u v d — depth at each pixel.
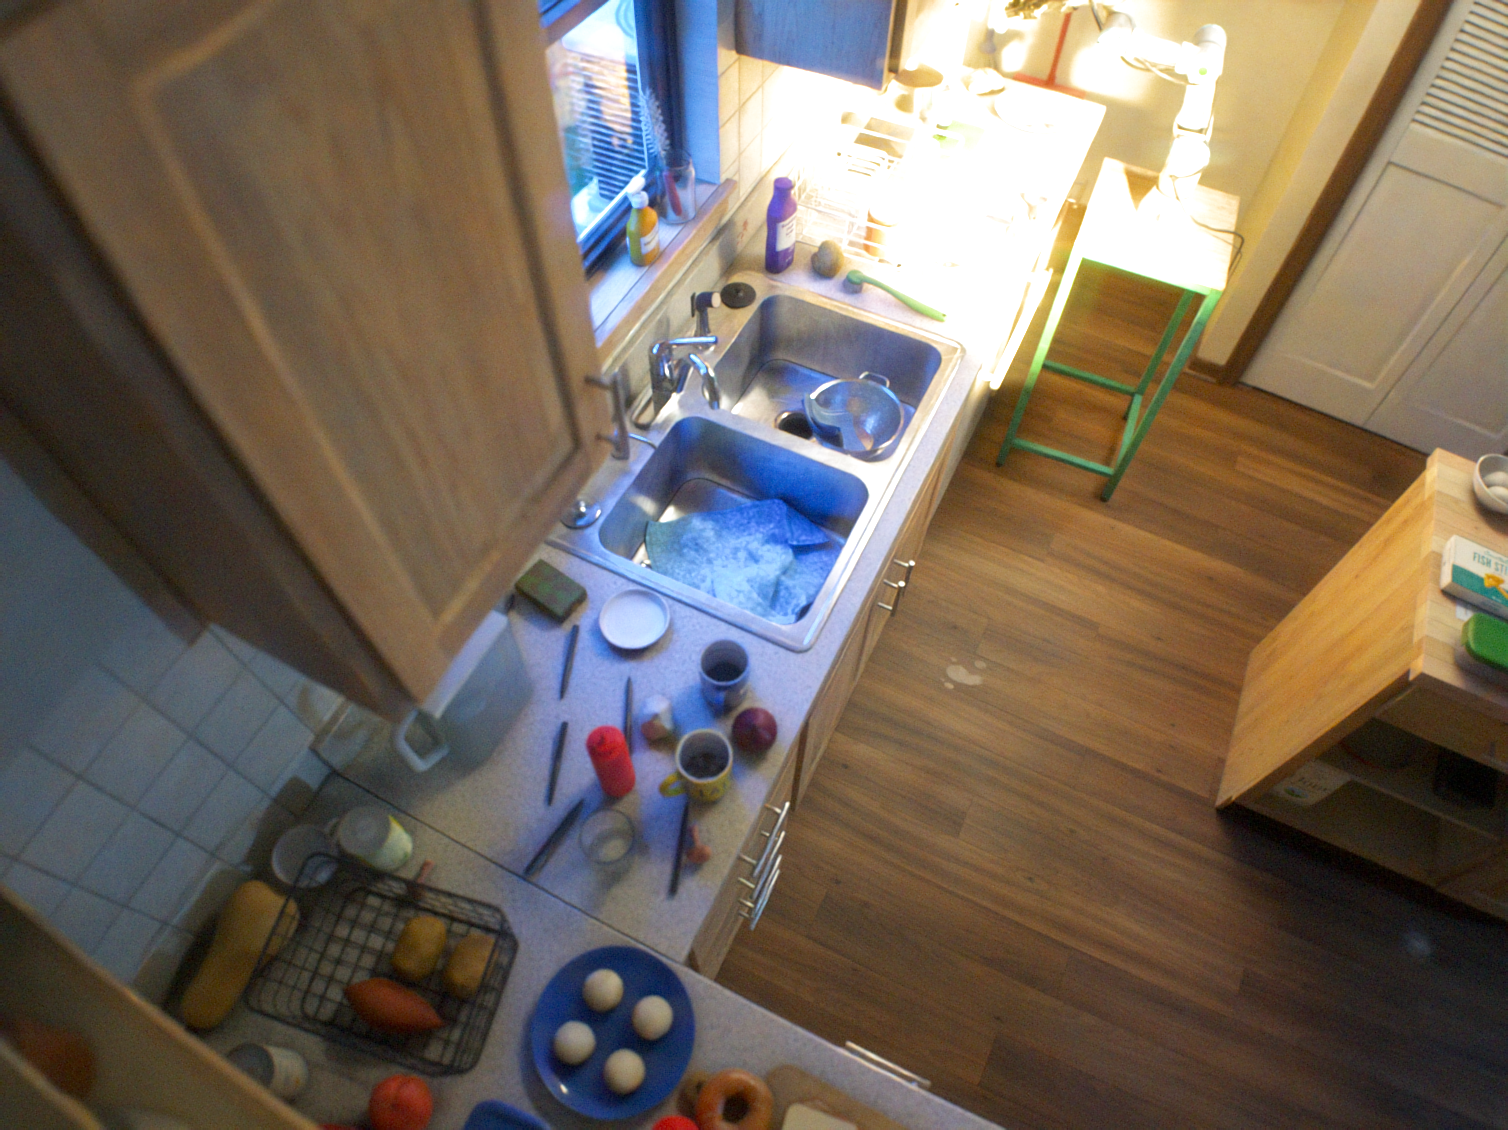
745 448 1.814
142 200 0.456
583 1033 1.182
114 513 0.827
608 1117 1.143
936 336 1.921
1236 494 2.856
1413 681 1.536
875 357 2.012
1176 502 2.837
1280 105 2.867
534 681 1.497
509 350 0.846
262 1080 1.077
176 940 1.200
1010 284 2.001
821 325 2.012
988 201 2.179
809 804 2.322
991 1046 2.019
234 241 0.531
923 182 2.147
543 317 0.889
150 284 0.482
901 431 2.034
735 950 2.133
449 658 0.969
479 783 1.404
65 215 0.437
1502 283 2.393
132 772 1.020
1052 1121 1.932
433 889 1.172
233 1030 1.205
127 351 0.506
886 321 1.947
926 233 2.110
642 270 1.729
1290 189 2.485
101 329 0.485
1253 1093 1.948
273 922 1.206
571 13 1.351
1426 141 2.217
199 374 0.539
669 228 1.797
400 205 0.642
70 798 0.943
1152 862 2.241
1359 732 1.981
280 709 1.240
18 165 0.402
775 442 1.767
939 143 2.302
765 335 2.074
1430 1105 1.910
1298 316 2.815
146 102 0.441
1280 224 2.580
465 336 0.777
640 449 1.757
